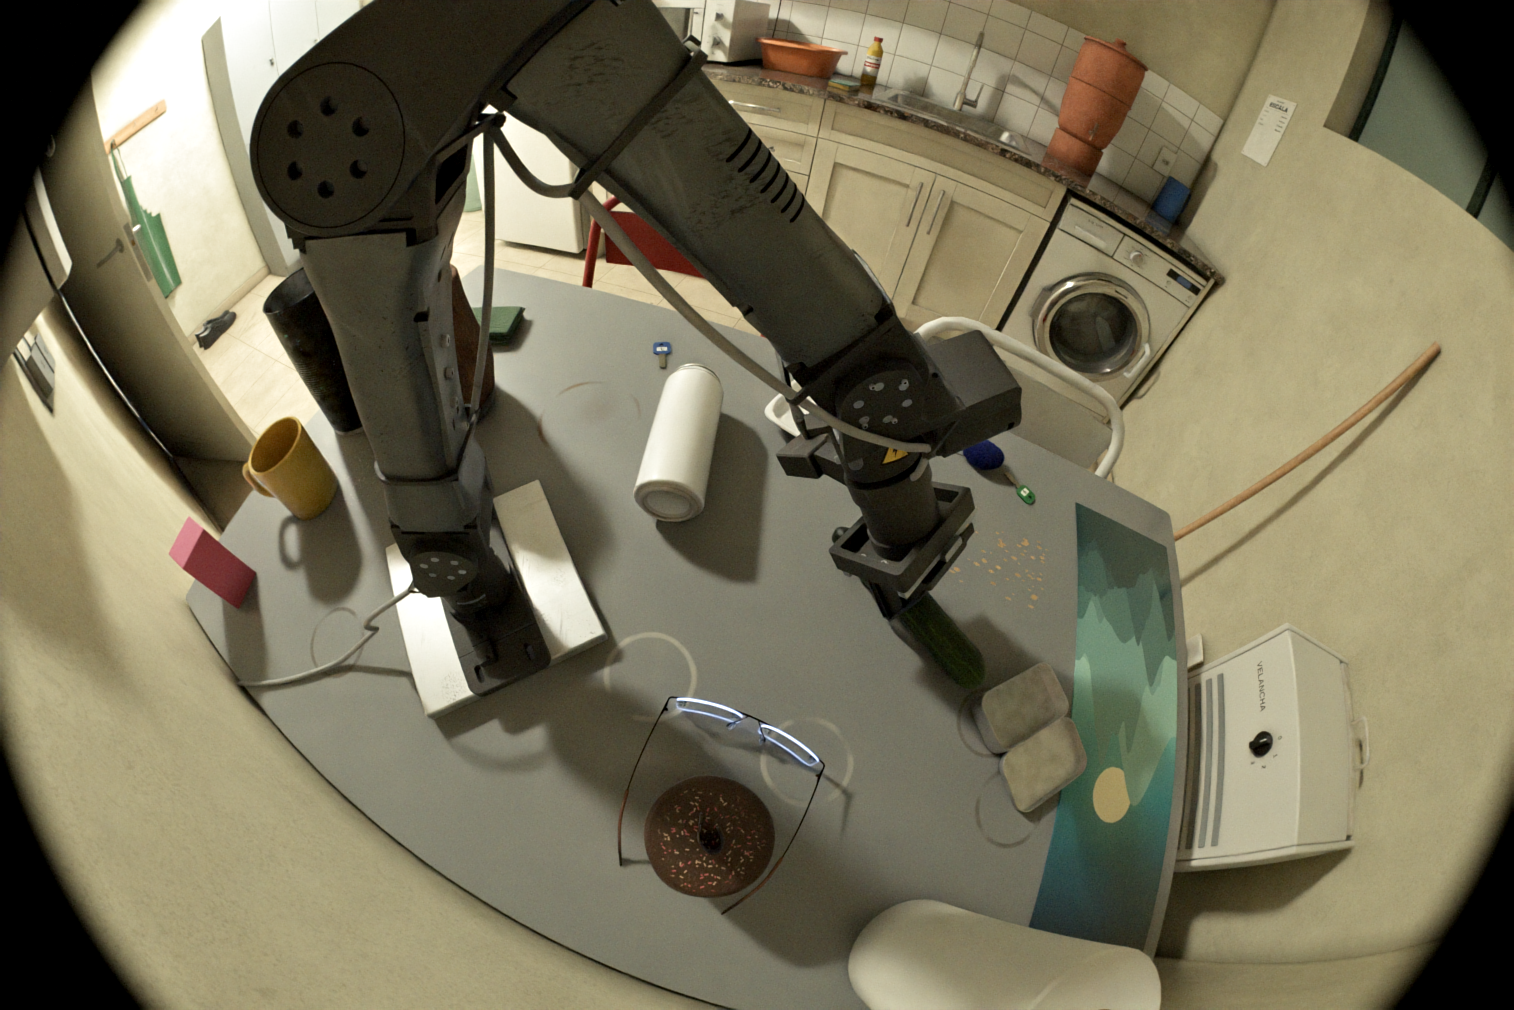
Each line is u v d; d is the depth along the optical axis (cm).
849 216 150.4
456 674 34.1
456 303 39.1
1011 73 122.9
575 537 44.6
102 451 27.4
